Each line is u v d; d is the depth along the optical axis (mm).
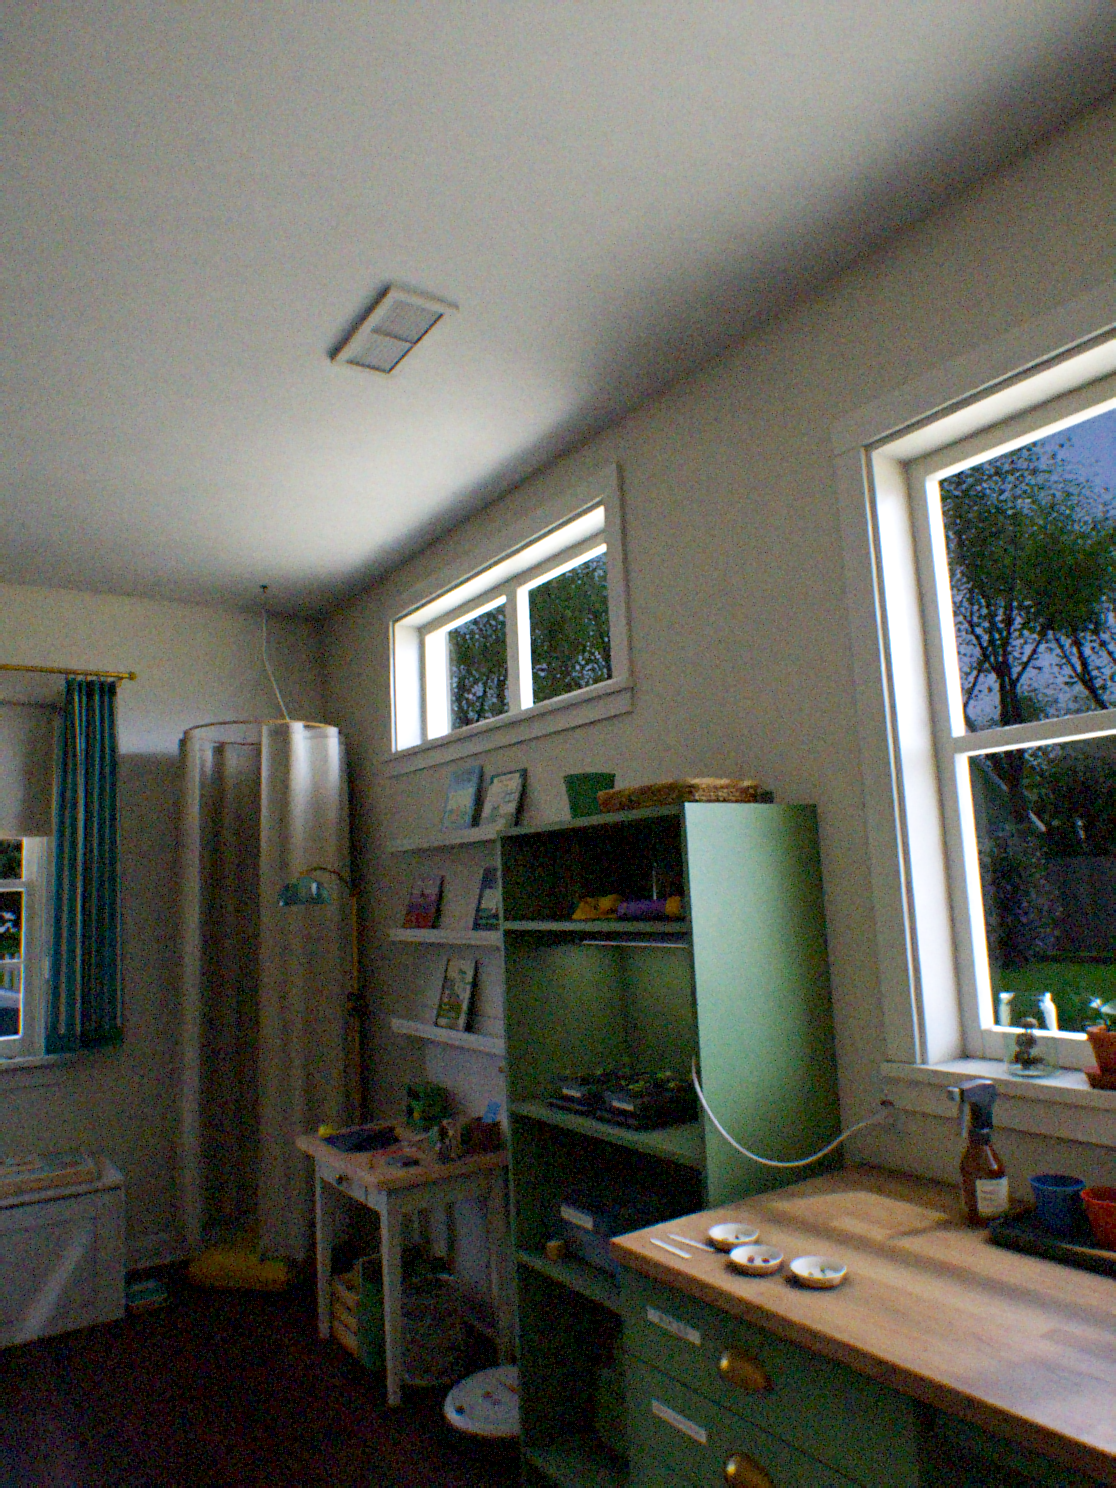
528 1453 2188
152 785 3968
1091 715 1694
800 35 1461
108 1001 3648
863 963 1935
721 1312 1371
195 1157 3444
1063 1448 948
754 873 1921
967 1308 1242
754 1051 1857
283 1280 3365
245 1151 3936
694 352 2358
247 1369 2840
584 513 2794
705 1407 1388
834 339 2059
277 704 4308
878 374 1961
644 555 2560
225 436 2669
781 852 1971
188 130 1588
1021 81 1563
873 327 1975
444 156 1679
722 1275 1392
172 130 1586
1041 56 1513
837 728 2013
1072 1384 1041
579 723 2749
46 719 3753
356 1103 3430
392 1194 2686
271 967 3530
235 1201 3809
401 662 3820
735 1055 1829
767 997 1895
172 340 2194
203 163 1664
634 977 2507
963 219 1811
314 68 1480
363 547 3587
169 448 2722
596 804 2352
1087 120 1618
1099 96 1598
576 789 2360
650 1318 1495
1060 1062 1712
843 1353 1173
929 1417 1120
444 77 1511
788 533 2146
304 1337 3039
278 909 3568
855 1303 1276
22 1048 3613
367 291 2054
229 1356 2927
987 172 1772
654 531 2530
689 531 2418
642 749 2535
